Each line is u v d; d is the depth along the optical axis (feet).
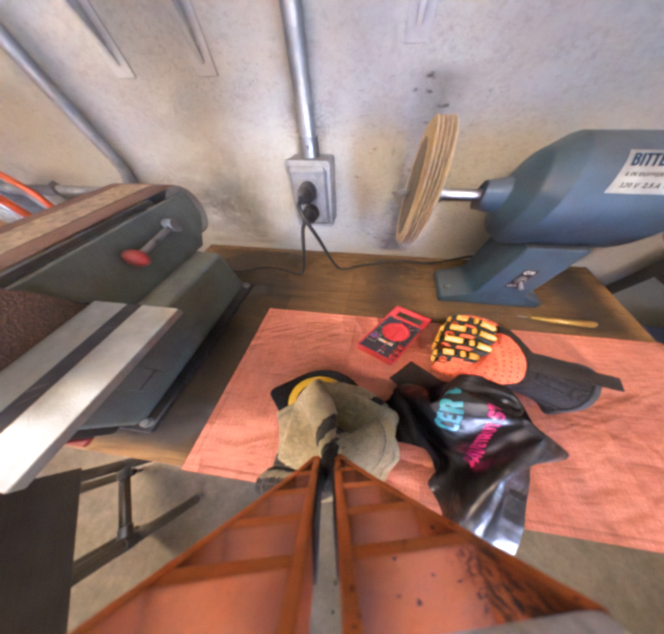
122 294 0.765
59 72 0.844
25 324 0.498
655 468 0.719
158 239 0.826
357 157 0.998
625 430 0.795
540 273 0.937
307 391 0.591
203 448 0.777
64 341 0.521
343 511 0.173
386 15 0.631
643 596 2.191
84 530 2.570
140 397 0.779
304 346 1.059
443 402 0.618
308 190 0.952
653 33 0.605
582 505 0.661
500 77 0.716
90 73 0.835
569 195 0.607
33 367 0.475
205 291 1.010
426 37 0.656
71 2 0.659
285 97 0.831
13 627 1.118
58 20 0.718
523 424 0.583
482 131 0.854
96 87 0.874
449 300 1.243
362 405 0.696
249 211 1.371
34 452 0.367
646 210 0.614
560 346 1.037
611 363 0.974
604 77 0.689
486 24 0.625
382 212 1.258
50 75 0.856
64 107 0.889
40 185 1.308
